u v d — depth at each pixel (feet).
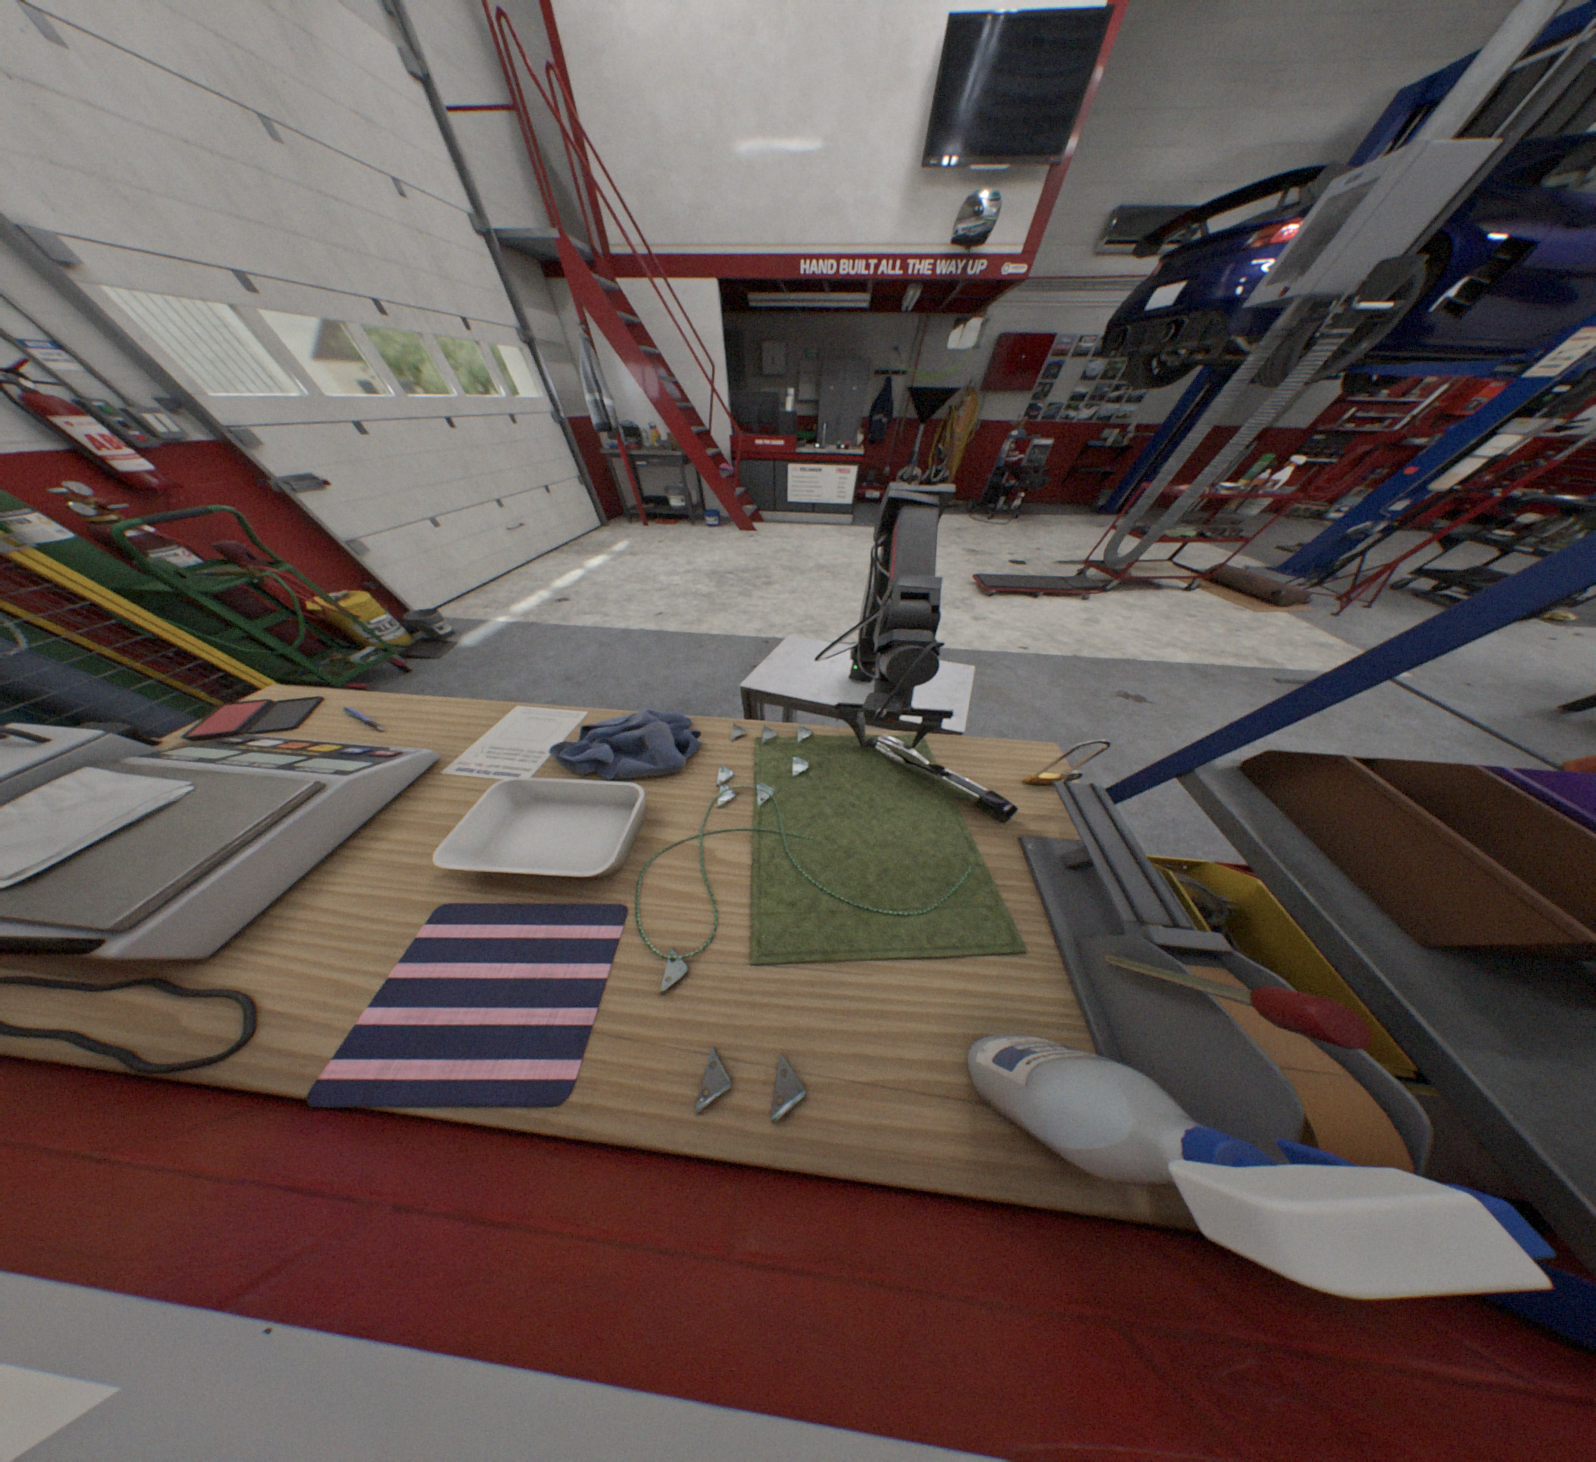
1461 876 0.934
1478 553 14.220
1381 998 0.924
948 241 9.848
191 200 5.158
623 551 12.713
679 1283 0.597
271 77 5.672
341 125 6.456
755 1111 0.998
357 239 6.851
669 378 11.858
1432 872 0.977
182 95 4.987
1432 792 1.211
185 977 1.202
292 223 6.070
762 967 1.249
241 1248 0.571
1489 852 1.097
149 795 1.344
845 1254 0.696
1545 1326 0.681
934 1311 0.598
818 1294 0.605
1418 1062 0.859
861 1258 0.690
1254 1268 0.784
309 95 6.061
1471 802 1.138
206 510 4.347
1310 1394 0.534
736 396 13.215
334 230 6.547
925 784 1.839
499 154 9.297
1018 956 1.287
